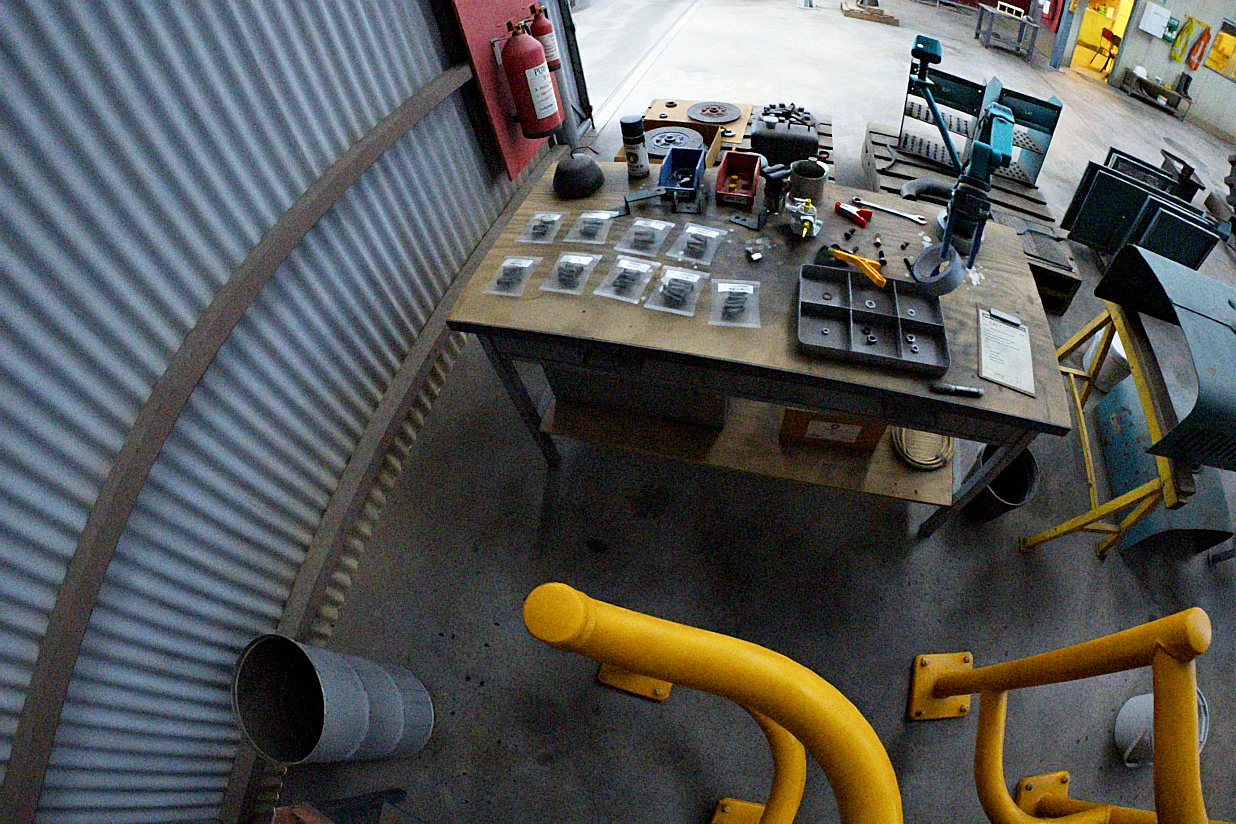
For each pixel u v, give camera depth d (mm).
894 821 374
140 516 853
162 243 820
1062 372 1501
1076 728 952
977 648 1249
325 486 1568
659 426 1606
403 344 1879
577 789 1237
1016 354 902
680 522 1710
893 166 2248
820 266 1068
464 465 1953
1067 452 1536
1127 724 830
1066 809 696
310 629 1498
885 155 2315
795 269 1125
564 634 555
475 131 1972
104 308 702
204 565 1053
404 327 1860
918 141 2348
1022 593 1302
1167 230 1426
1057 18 3800
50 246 531
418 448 2027
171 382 863
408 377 1833
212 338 958
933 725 1146
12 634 444
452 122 1817
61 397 617
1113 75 3875
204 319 969
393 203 1629
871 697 1258
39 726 407
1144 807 651
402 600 1667
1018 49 4398
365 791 1243
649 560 1651
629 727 1343
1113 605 1144
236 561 1186
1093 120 3209
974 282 1036
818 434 1436
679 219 1276
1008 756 994
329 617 1601
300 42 1001
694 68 3881
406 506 1884
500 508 1831
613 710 1382
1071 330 1850
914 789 1036
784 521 1651
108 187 627
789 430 1457
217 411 1099
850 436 1404
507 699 1434
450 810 1207
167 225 822
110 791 572
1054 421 801
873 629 1384
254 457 1238
